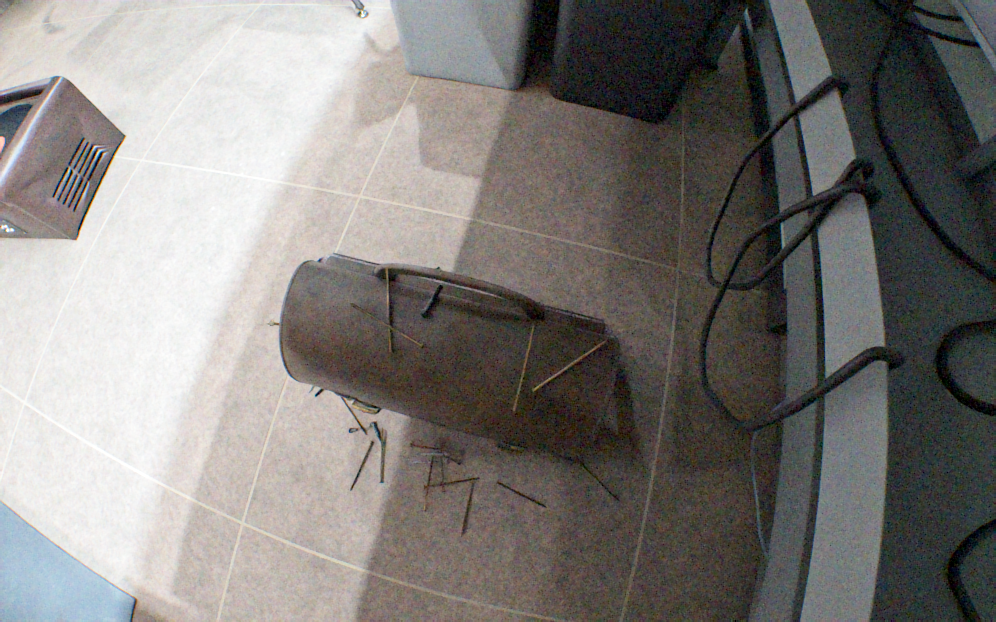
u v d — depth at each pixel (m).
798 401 0.189
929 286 0.205
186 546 0.521
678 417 0.604
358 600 0.510
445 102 0.809
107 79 0.881
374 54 0.865
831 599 0.135
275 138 0.780
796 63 0.257
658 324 0.654
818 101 0.227
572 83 0.759
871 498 0.135
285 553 0.528
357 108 0.805
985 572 0.143
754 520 0.547
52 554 0.489
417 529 0.548
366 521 0.550
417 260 0.687
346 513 0.552
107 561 0.500
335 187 0.736
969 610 0.132
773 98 0.516
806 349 0.371
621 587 0.520
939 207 0.228
